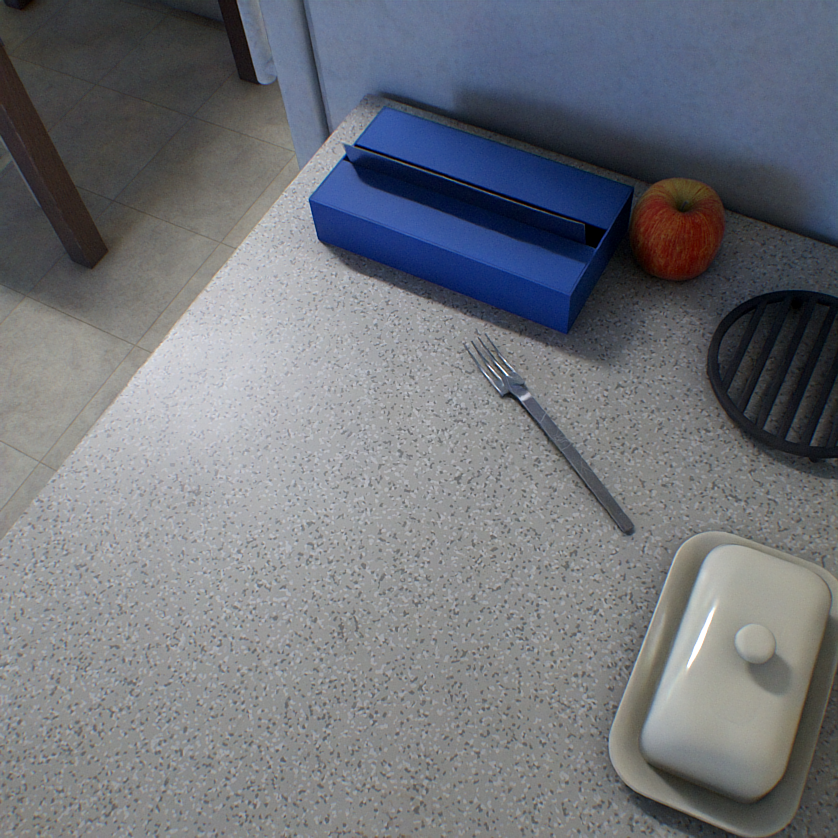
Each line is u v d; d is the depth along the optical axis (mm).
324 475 716
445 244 757
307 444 731
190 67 2374
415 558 678
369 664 641
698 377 738
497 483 704
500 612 653
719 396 711
